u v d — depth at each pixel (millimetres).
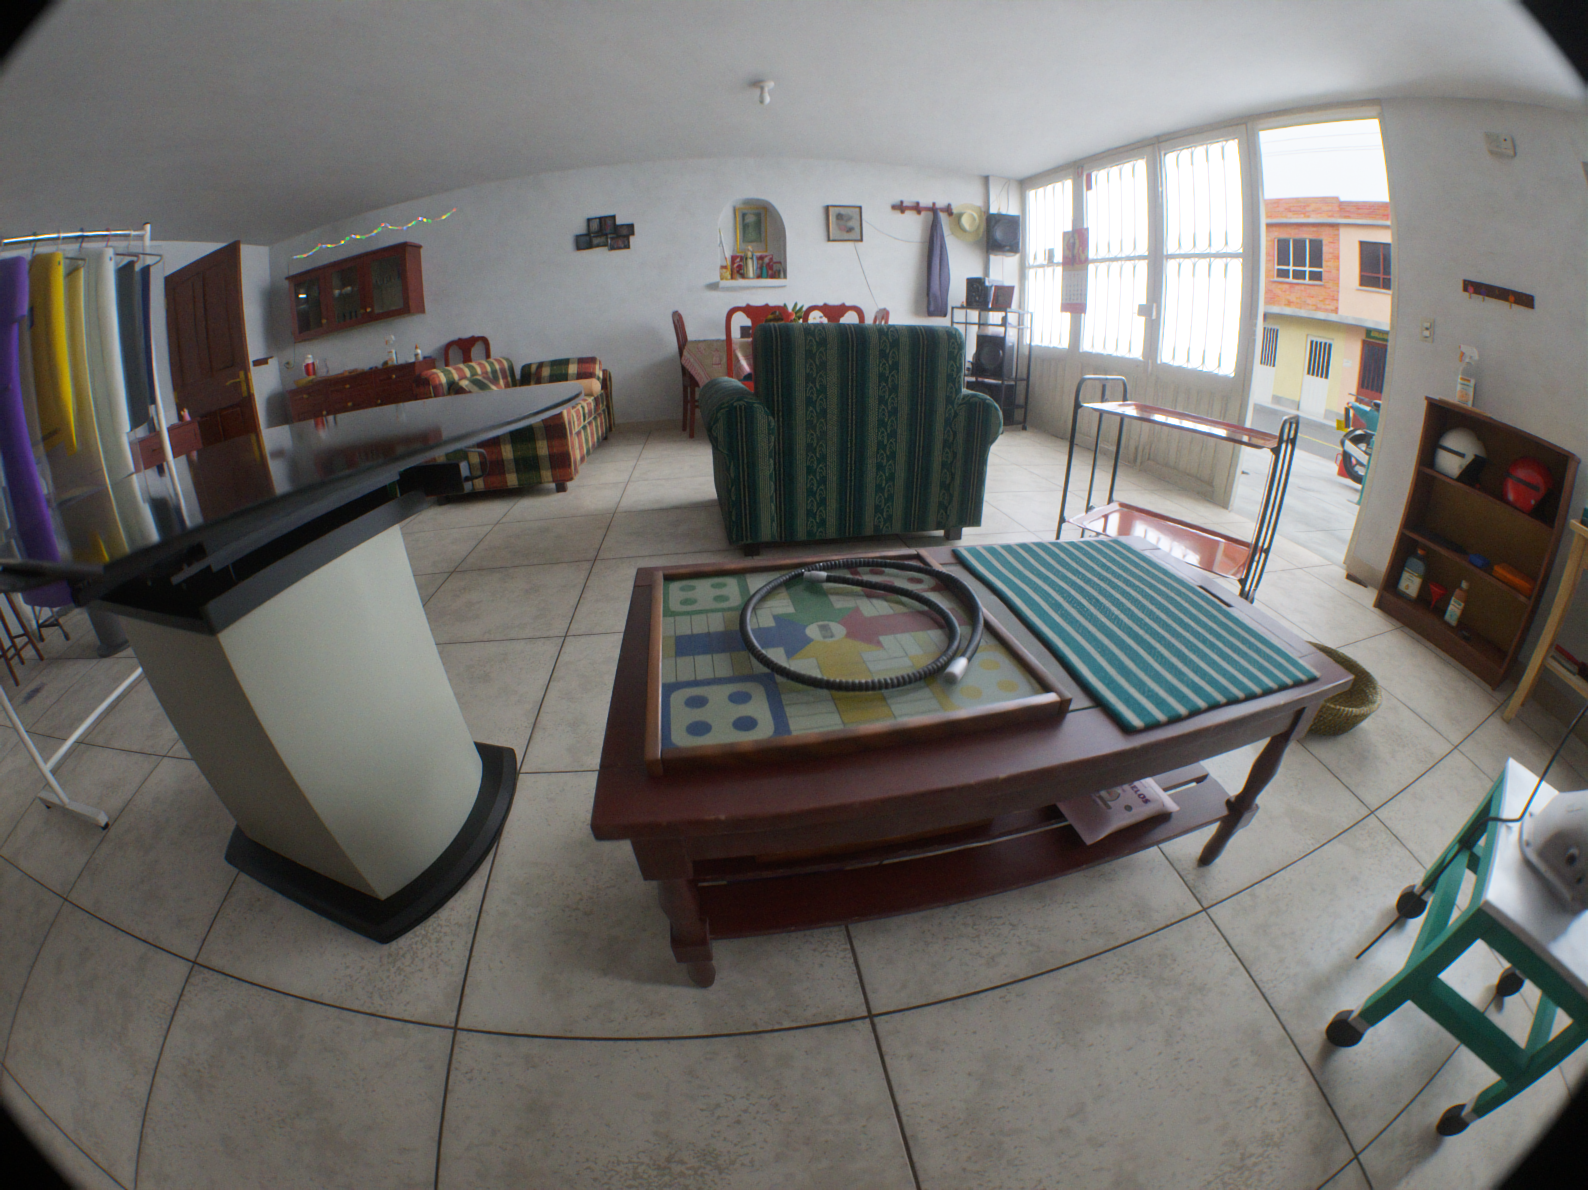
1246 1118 337
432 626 1618
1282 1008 473
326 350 3769
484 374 3317
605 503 2731
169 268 2096
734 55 1927
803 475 1908
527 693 1313
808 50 1890
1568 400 582
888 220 4046
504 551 2186
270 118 1309
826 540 2202
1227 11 854
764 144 3364
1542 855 206
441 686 896
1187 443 2889
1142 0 1006
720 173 3719
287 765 568
